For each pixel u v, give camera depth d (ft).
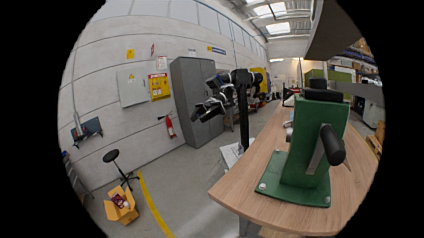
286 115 2.079
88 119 1.970
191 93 5.589
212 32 7.991
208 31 7.581
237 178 0.786
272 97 2.296
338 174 0.384
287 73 25.412
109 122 3.112
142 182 3.419
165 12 4.052
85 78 1.445
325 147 0.205
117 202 1.533
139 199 2.421
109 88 2.912
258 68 13.964
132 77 3.584
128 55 3.336
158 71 5.116
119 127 3.620
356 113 5.345
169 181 3.742
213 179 3.857
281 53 24.059
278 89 29.187
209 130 7.035
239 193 0.632
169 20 4.500
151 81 4.871
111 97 3.098
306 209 0.315
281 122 1.764
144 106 4.777
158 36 4.403
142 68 3.911
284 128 1.513
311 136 0.389
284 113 2.233
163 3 3.485
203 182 3.726
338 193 0.240
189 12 5.569
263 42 22.576
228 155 3.096
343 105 0.230
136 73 3.712
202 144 6.726
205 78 6.267
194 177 4.030
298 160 0.465
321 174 0.359
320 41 0.861
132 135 4.267
